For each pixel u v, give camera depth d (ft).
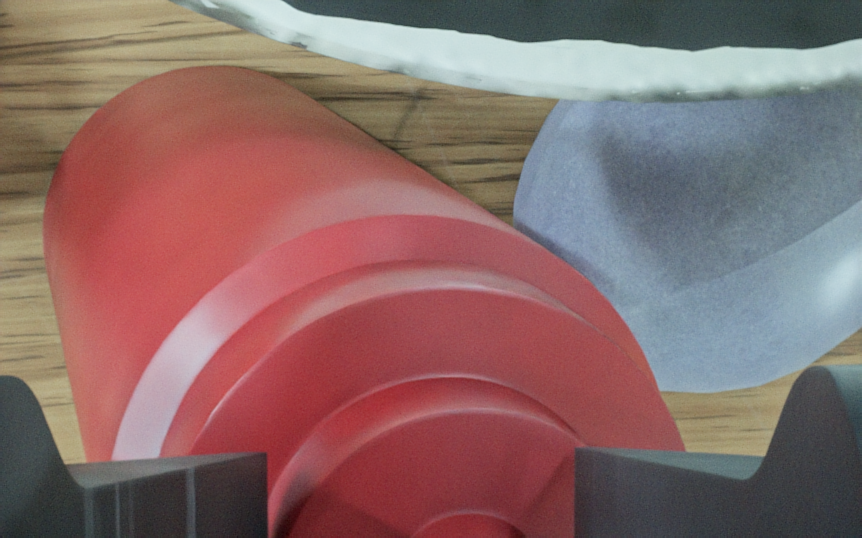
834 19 0.765
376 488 0.529
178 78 1.034
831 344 1.026
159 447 0.590
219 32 1.091
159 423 0.591
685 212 0.967
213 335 0.592
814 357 1.027
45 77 1.073
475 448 0.533
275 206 0.651
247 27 0.719
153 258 0.686
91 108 1.081
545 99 1.138
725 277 0.970
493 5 0.734
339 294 0.564
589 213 0.987
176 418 0.578
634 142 0.984
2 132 1.072
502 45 0.736
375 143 0.821
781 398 1.195
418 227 0.606
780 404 1.196
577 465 0.532
